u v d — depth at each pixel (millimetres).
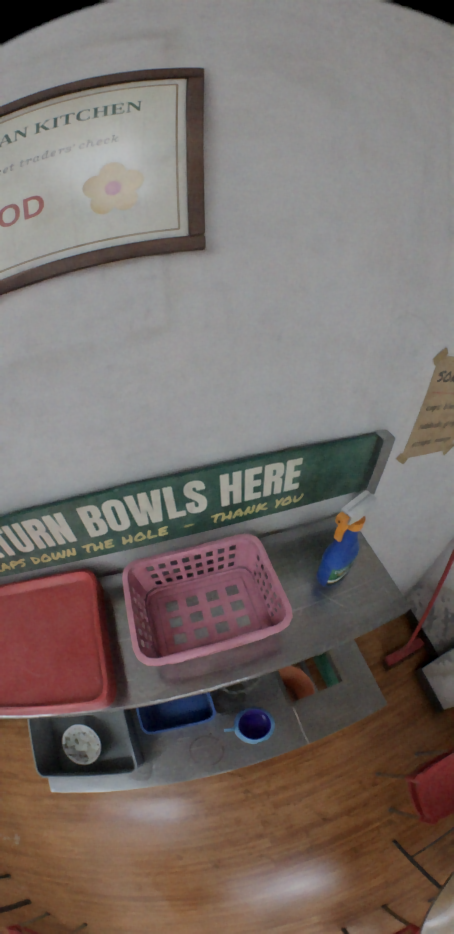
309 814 966
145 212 235
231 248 301
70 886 438
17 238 197
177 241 266
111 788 543
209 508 560
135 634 445
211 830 902
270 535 702
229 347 394
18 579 549
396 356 487
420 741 1191
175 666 491
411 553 1205
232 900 555
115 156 174
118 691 448
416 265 368
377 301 402
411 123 179
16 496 424
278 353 423
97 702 383
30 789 881
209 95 142
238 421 483
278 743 679
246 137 197
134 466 474
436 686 1313
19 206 172
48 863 526
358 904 456
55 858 574
